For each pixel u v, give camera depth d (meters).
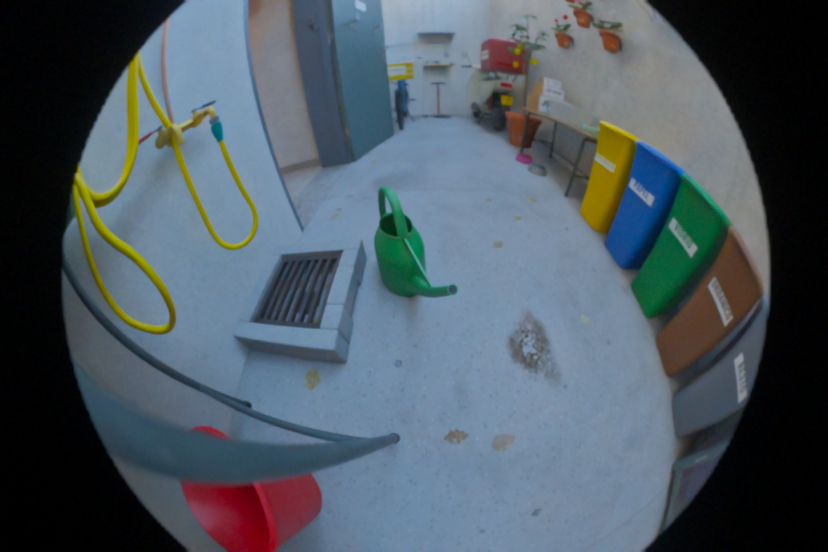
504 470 0.332
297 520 0.163
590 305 0.597
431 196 1.087
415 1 1.500
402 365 0.535
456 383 0.494
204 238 0.395
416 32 2.026
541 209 0.988
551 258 0.754
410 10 1.659
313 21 0.617
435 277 0.725
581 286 0.653
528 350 0.530
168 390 0.208
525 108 1.319
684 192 0.258
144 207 0.176
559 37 0.673
